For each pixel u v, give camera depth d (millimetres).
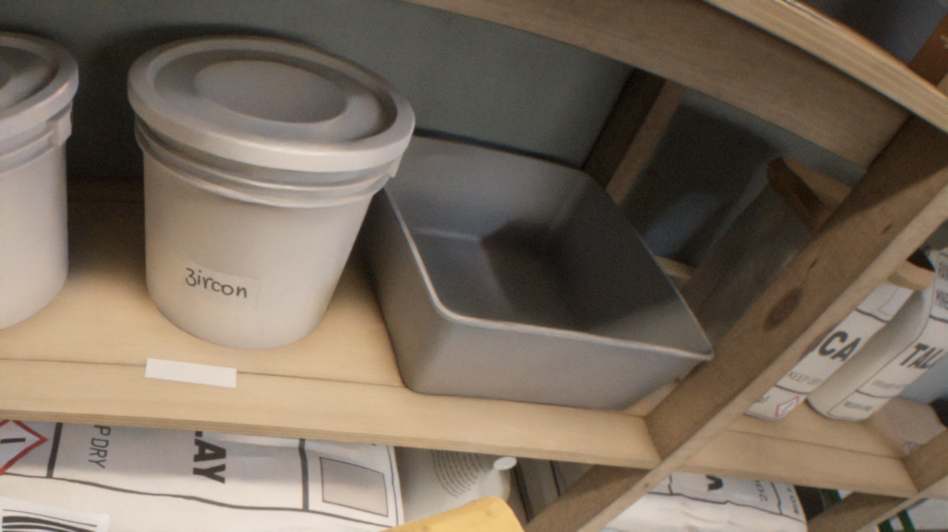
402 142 405
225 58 496
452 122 634
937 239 340
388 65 590
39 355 601
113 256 680
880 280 265
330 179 420
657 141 571
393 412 558
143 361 594
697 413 470
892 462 513
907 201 219
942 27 178
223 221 471
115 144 735
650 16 235
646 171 612
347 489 761
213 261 513
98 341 609
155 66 474
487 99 596
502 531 112
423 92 609
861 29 337
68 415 566
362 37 567
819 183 394
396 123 417
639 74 494
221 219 471
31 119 429
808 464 516
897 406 776
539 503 853
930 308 371
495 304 641
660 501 676
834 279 295
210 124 403
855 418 541
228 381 578
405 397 568
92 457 788
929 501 893
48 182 516
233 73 476
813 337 333
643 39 248
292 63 494
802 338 338
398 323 569
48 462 791
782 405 516
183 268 543
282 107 439
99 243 694
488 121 621
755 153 528
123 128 713
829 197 400
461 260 684
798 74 221
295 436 562
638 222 683
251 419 555
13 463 797
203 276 534
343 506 750
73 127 717
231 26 581
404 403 564
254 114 430
